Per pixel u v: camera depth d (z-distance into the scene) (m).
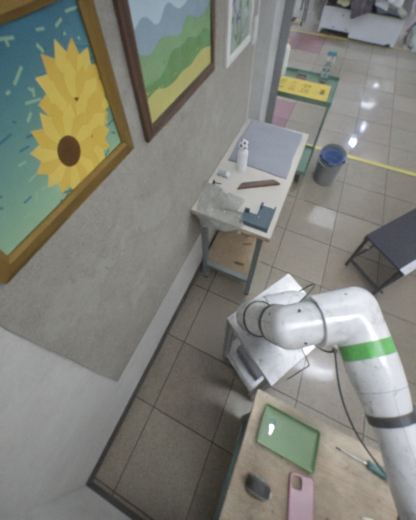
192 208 1.451
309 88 2.159
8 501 0.825
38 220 0.574
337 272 2.156
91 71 0.576
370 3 4.225
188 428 1.579
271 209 1.431
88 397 1.091
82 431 1.142
